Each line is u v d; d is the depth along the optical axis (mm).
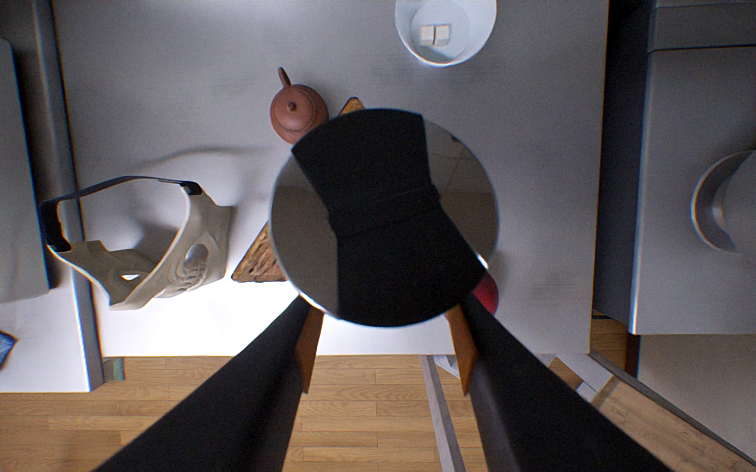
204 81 405
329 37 393
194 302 442
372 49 392
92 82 411
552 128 395
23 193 387
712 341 908
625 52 423
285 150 411
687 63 375
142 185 425
